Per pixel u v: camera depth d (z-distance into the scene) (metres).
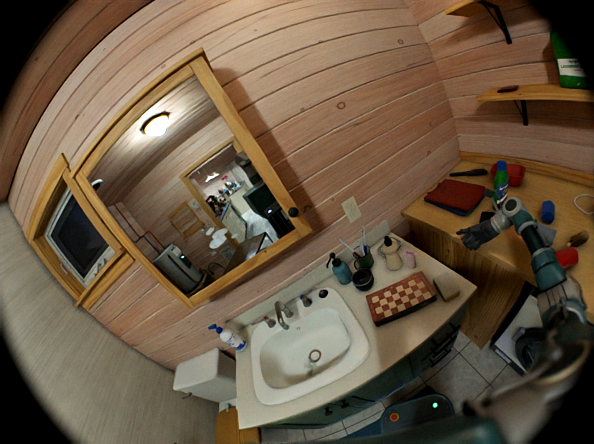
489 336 0.565
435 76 0.687
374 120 0.700
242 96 0.549
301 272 0.861
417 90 0.698
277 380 0.611
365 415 0.749
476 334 0.685
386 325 0.541
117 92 0.393
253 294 0.836
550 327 0.096
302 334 0.780
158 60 0.405
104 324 0.659
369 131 0.712
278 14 0.449
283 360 0.727
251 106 0.571
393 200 0.865
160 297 0.712
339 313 0.676
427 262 0.641
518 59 0.264
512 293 0.389
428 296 0.494
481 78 0.490
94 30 0.201
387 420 0.552
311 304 0.786
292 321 0.756
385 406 0.743
